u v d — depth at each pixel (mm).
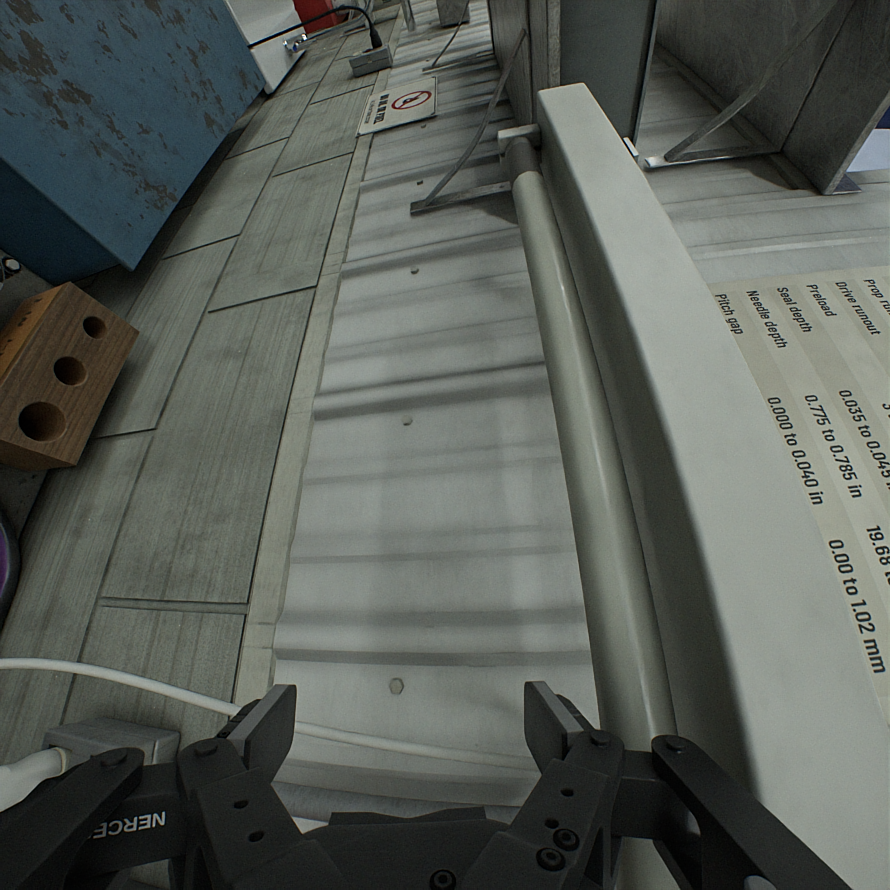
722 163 434
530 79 357
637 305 143
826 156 344
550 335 177
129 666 291
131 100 486
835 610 84
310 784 232
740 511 101
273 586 297
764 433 109
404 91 747
